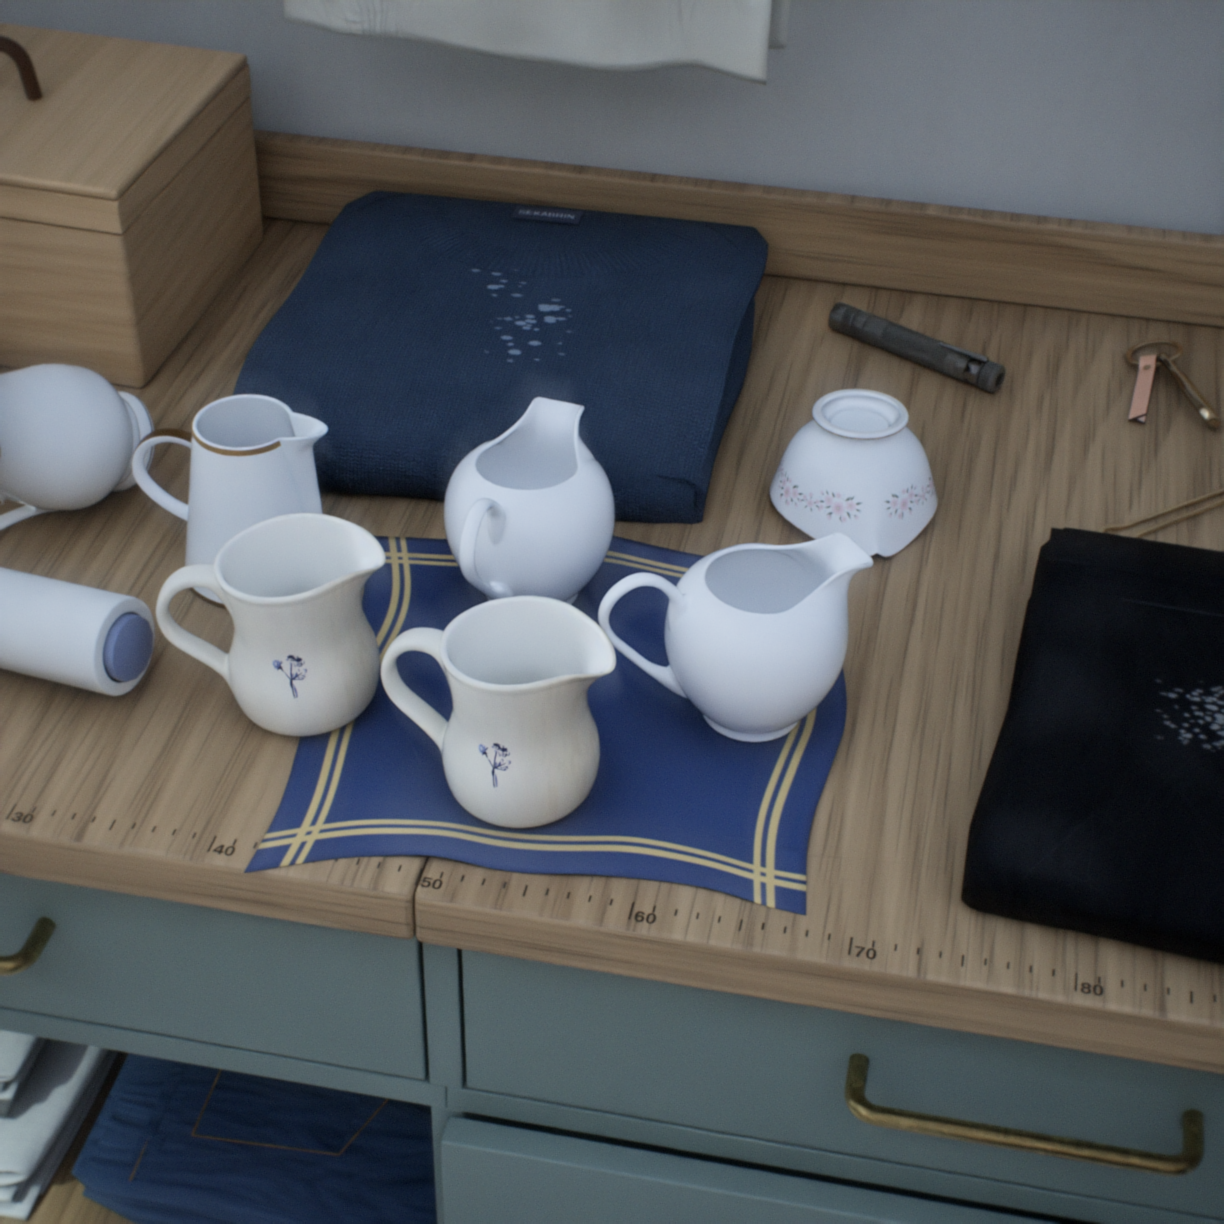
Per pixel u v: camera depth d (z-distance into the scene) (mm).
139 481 1148
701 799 1038
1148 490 1252
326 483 1220
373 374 1248
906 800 1041
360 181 1458
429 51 1429
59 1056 1491
